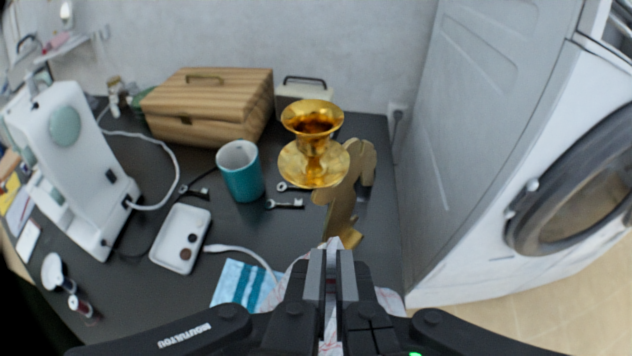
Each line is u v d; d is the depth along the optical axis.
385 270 0.349
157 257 0.289
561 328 0.648
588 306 0.693
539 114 0.253
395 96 0.941
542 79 0.246
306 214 0.422
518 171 0.293
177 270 0.274
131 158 0.449
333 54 0.842
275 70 0.883
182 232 0.342
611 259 0.895
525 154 0.277
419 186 0.746
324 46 0.823
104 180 0.267
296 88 0.586
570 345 0.548
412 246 0.723
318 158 0.194
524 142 0.281
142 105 0.443
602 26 0.150
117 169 0.304
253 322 0.051
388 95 0.940
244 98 0.482
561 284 0.857
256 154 0.397
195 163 0.479
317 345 0.054
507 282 0.685
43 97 0.151
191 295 0.261
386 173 0.524
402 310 0.271
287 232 0.387
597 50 0.168
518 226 0.351
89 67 0.812
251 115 0.505
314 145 0.171
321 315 0.062
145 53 0.807
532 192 0.306
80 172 0.210
